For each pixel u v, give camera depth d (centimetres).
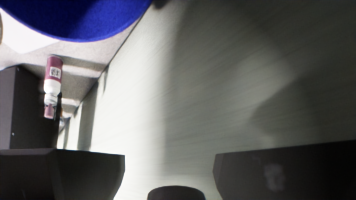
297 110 10.6
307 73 10.5
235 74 14.0
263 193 7.0
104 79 41.6
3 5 22.7
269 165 6.7
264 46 12.5
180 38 20.0
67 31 26.0
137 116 26.5
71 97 57.1
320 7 10.5
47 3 25.3
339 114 9.3
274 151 6.4
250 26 13.5
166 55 21.8
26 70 44.4
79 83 48.3
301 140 10.3
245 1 14.2
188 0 19.6
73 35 26.0
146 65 25.7
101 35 25.0
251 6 13.7
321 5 10.5
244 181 8.0
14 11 23.6
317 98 10.0
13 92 42.6
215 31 16.1
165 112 20.9
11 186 6.7
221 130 14.5
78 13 25.8
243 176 8.1
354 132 8.9
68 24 25.9
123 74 32.4
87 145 49.0
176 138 18.9
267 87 12.0
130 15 22.1
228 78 14.5
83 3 25.7
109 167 10.2
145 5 20.2
